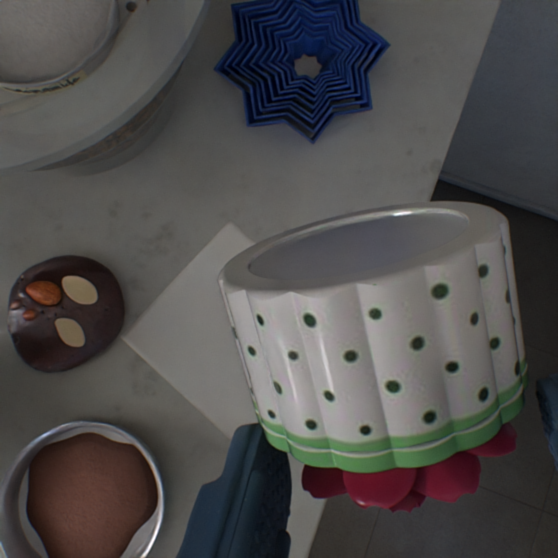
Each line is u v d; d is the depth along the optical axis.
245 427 0.164
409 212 0.173
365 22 0.359
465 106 0.940
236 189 0.346
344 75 0.337
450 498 0.138
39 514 0.318
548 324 1.243
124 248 0.340
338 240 0.160
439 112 0.353
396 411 0.124
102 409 0.330
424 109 0.353
